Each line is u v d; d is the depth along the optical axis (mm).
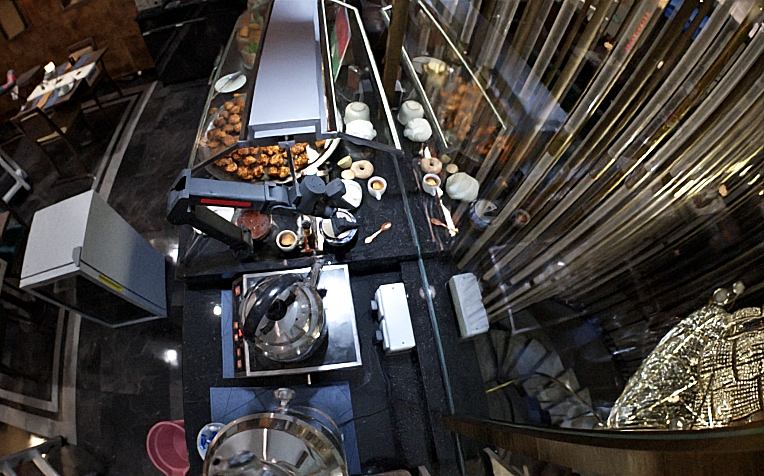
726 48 303
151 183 2199
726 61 318
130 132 2478
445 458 729
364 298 1013
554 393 3429
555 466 4354
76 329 1555
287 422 390
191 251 954
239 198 682
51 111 2672
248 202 703
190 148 2402
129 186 2169
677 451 141
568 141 729
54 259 963
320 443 378
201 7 2177
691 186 769
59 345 1469
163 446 1235
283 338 666
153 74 2980
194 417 768
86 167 2229
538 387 3624
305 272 930
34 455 852
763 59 262
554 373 3723
